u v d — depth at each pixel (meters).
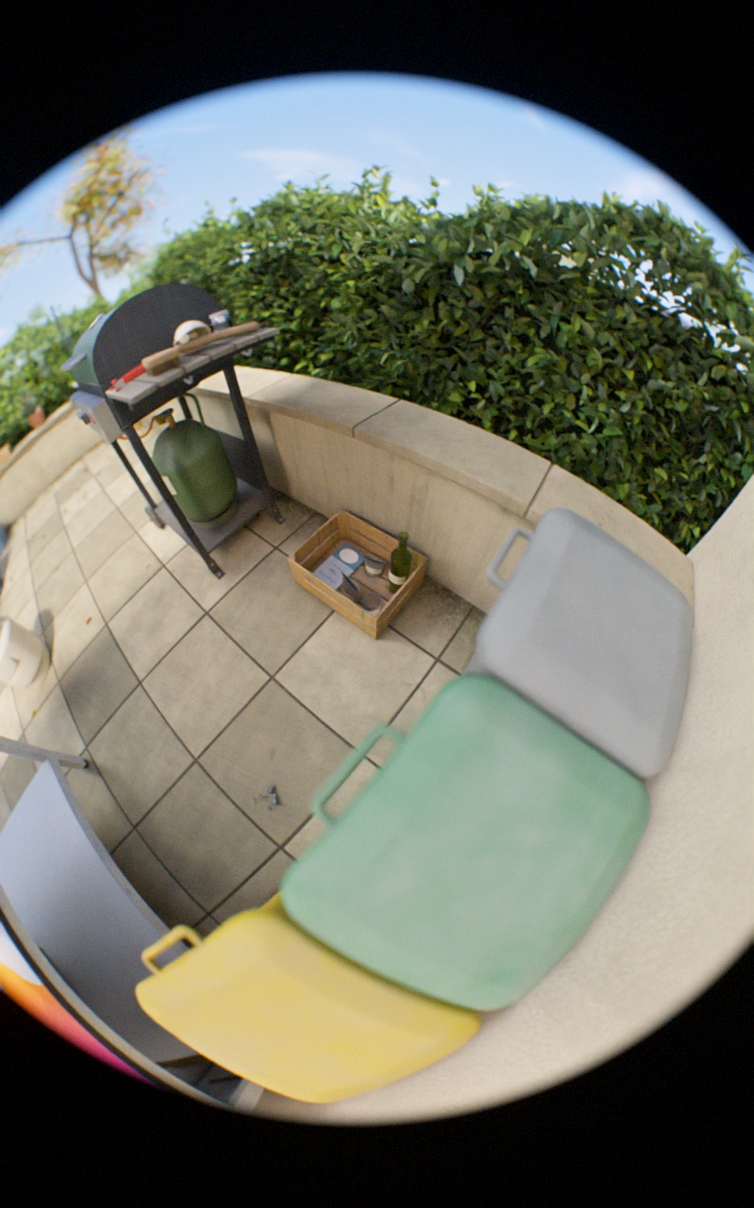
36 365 1.422
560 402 0.718
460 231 0.463
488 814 0.300
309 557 1.215
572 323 0.505
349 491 1.161
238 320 1.232
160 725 0.968
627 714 0.335
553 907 0.215
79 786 0.815
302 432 1.067
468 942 0.210
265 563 1.304
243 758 0.914
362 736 0.942
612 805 0.274
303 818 0.815
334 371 1.261
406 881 0.266
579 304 0.466
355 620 1.099
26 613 1.263
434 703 0.393
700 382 0.344
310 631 1.137
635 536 0.612
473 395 0.935
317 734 0.952
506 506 0.712
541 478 0.717
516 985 0.151
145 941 0.388
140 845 0.728
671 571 0.553
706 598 0.457
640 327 0.383
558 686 0.377
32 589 1.354
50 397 1.793
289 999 0.166
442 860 0.277
